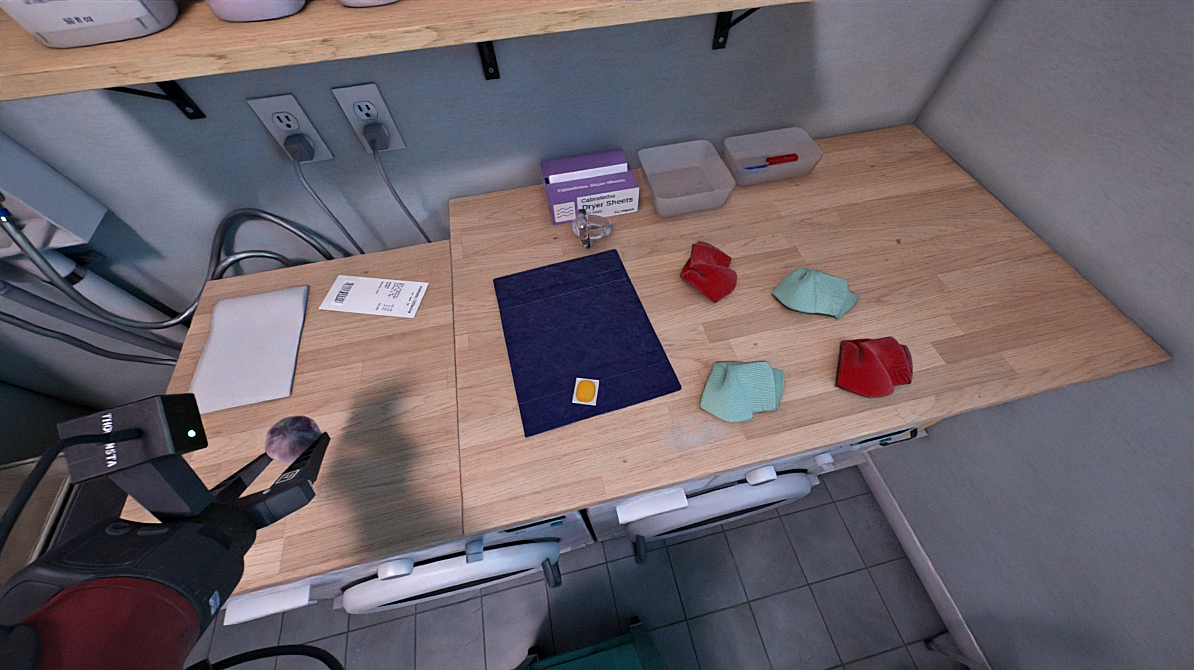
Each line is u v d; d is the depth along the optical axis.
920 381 0.625
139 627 0.232
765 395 0.600
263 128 0.673
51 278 0.670
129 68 0.393
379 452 0.581
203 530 0.297
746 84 0.802
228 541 0.304
